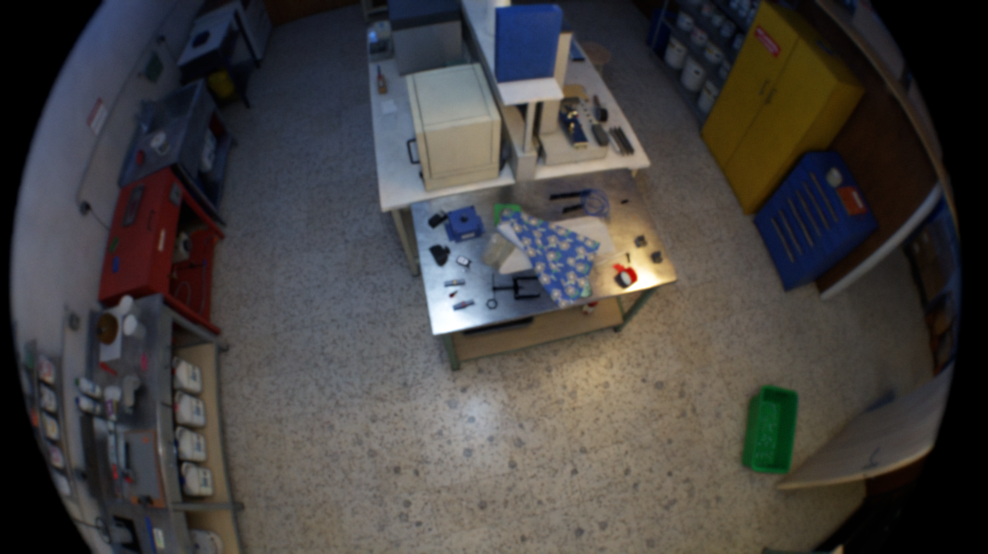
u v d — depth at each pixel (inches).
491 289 77.80
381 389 105.24
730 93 115.11
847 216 83.29
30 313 44.93
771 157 105.41
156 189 87.61
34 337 45.59
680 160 136.20
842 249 91.01
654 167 134.45
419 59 98.67
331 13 178.06
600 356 108.75
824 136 90.05
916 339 106.36
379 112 96.53
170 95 107.12
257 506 91.02
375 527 90.81
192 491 76.68
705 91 134.82
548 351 109.43
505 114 85.19
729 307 114.00
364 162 134.70
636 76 154.63
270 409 102.15
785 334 110.14
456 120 71.90
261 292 115.91
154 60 100.31
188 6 122.47
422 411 103.13
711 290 116.23
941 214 138.70
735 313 113.21
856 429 85.71
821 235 92.82
